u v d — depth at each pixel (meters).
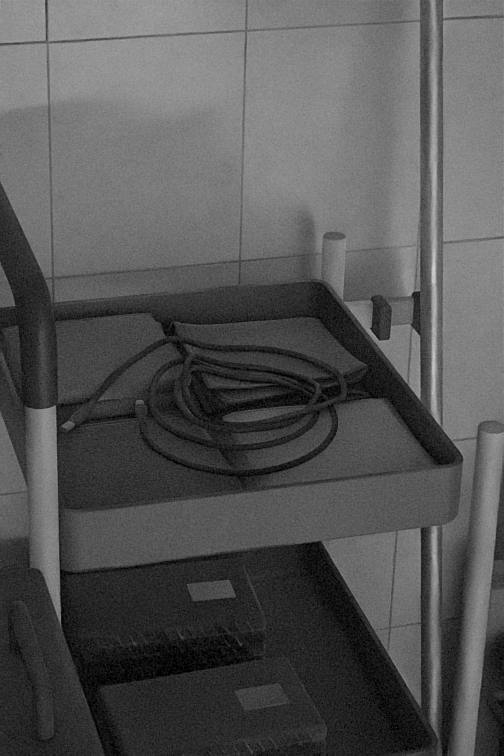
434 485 1.596
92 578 1.950
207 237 1.966
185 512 1.538
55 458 1.462
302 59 1.906
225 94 1.900
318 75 1.919
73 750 1.175
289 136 1.941
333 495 1.571
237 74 1.894
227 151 1.929
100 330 1.823
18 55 1.822
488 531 1.606
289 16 1.882
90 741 1.184
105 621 1.881
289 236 1.992
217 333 1.879
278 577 2.074
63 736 1.187
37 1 1.803
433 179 1.860
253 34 1.880
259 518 1.561
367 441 1.672
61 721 1.201
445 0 1.921
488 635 2.176
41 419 1.437
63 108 1.859
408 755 1.724
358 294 2.048
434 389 1.921
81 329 1.823
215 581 1.950
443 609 2.278
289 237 1.993
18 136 1.859
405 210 2.017
